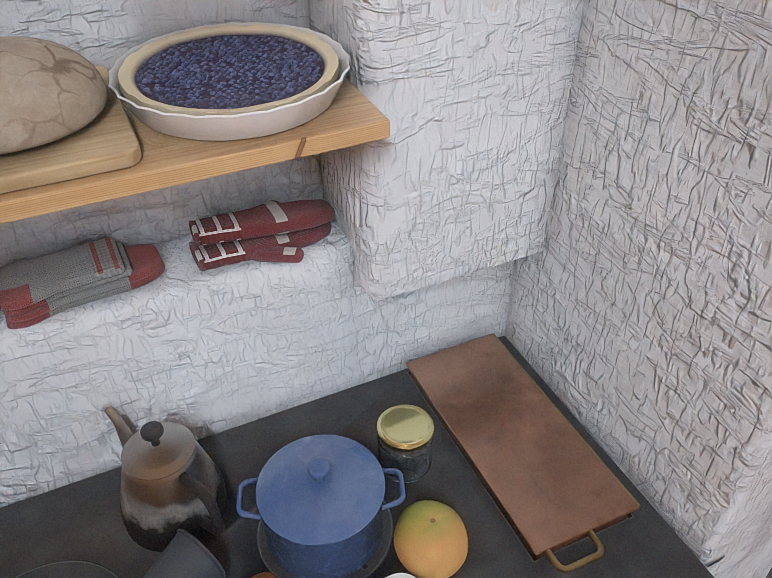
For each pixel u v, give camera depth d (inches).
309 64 32.99
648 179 35.16
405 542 37.13
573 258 42.81
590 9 35.60
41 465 42.19
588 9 35.74
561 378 47.85
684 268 34.58
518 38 35.43
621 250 38.53
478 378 48.69
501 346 51.06
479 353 50.54
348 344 47.03
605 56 35.54
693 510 39.13
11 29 33.15
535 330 49.23
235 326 42.18
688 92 31.40
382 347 48.65
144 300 38.86
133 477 37.66
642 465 42.27
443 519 37.42
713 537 38.39
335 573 38.19
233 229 39.85
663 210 34.80
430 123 36.20
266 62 33.26
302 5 38.09
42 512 42.29
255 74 32.19
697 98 31.05
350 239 42.40
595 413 45.29
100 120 29.91
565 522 40.19
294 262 40.72
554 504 41.08
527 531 39.78
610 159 37.34
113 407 41.94
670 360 37.34
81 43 34.67
